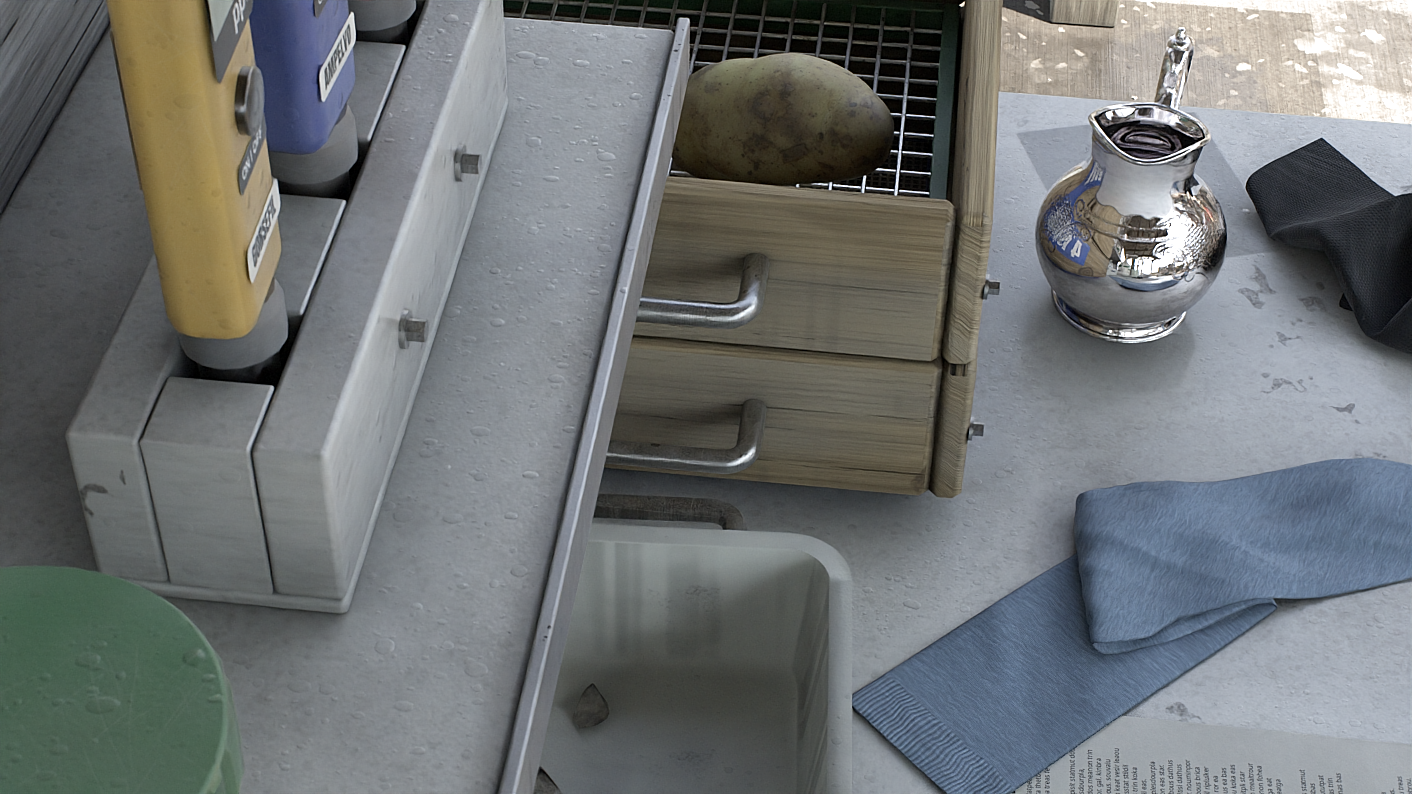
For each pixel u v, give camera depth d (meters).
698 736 0.882
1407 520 0.969
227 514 0.511
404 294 0.560
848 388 0.929
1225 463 1.006
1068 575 0.951
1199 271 1.032
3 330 0.605
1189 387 1.043
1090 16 2.887
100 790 0.360
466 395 0.588
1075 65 2.833
